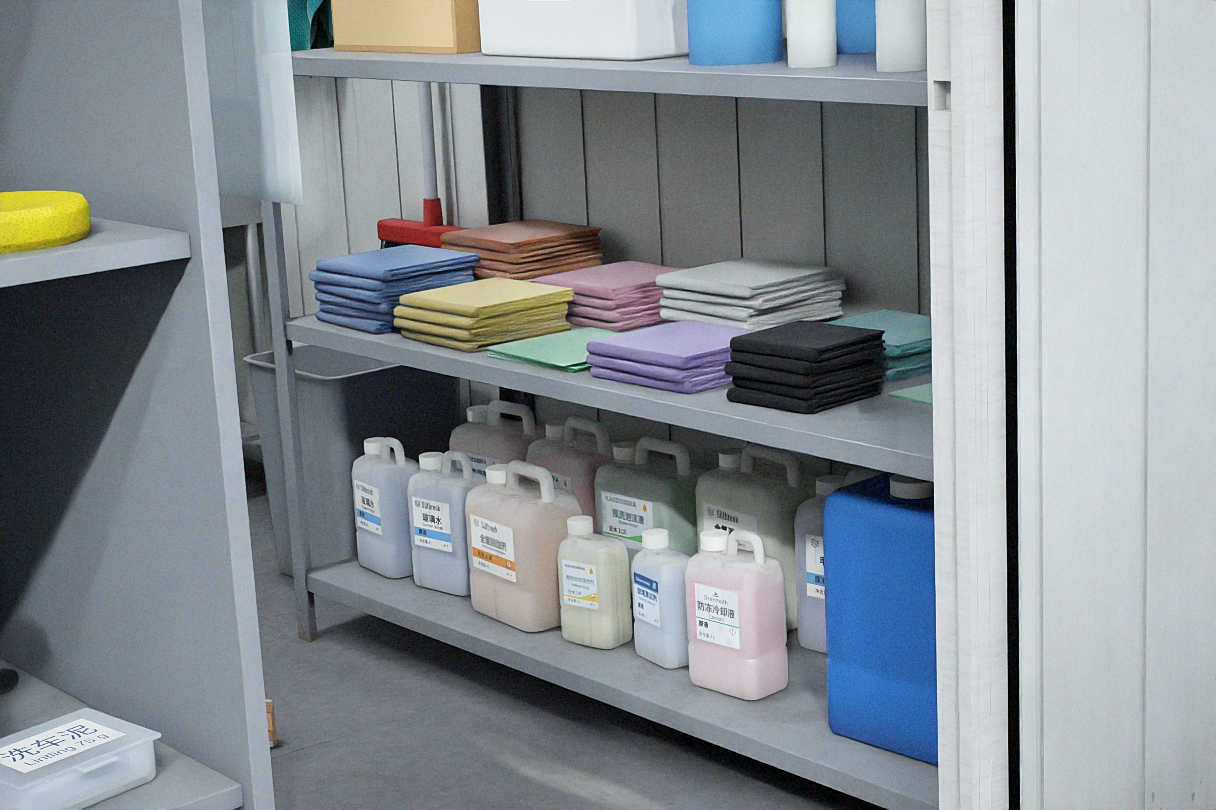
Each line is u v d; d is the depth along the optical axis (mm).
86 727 1283
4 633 1490
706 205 3504
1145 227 2406
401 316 3371
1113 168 2346
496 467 3414
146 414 1267
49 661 1440
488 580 3389
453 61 3115
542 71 2944
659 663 3151
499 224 3729
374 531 3640
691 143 3503
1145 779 2556
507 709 3349
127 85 1210
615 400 2957
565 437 3662
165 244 1179
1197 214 2460
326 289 3526
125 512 1312
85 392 1323
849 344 2800
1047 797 2432
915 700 2746
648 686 3078
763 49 2790
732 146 3431
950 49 2201
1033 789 2413
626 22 2924
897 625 2743
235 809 1275
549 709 3340
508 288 3395
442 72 3118
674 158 3541
